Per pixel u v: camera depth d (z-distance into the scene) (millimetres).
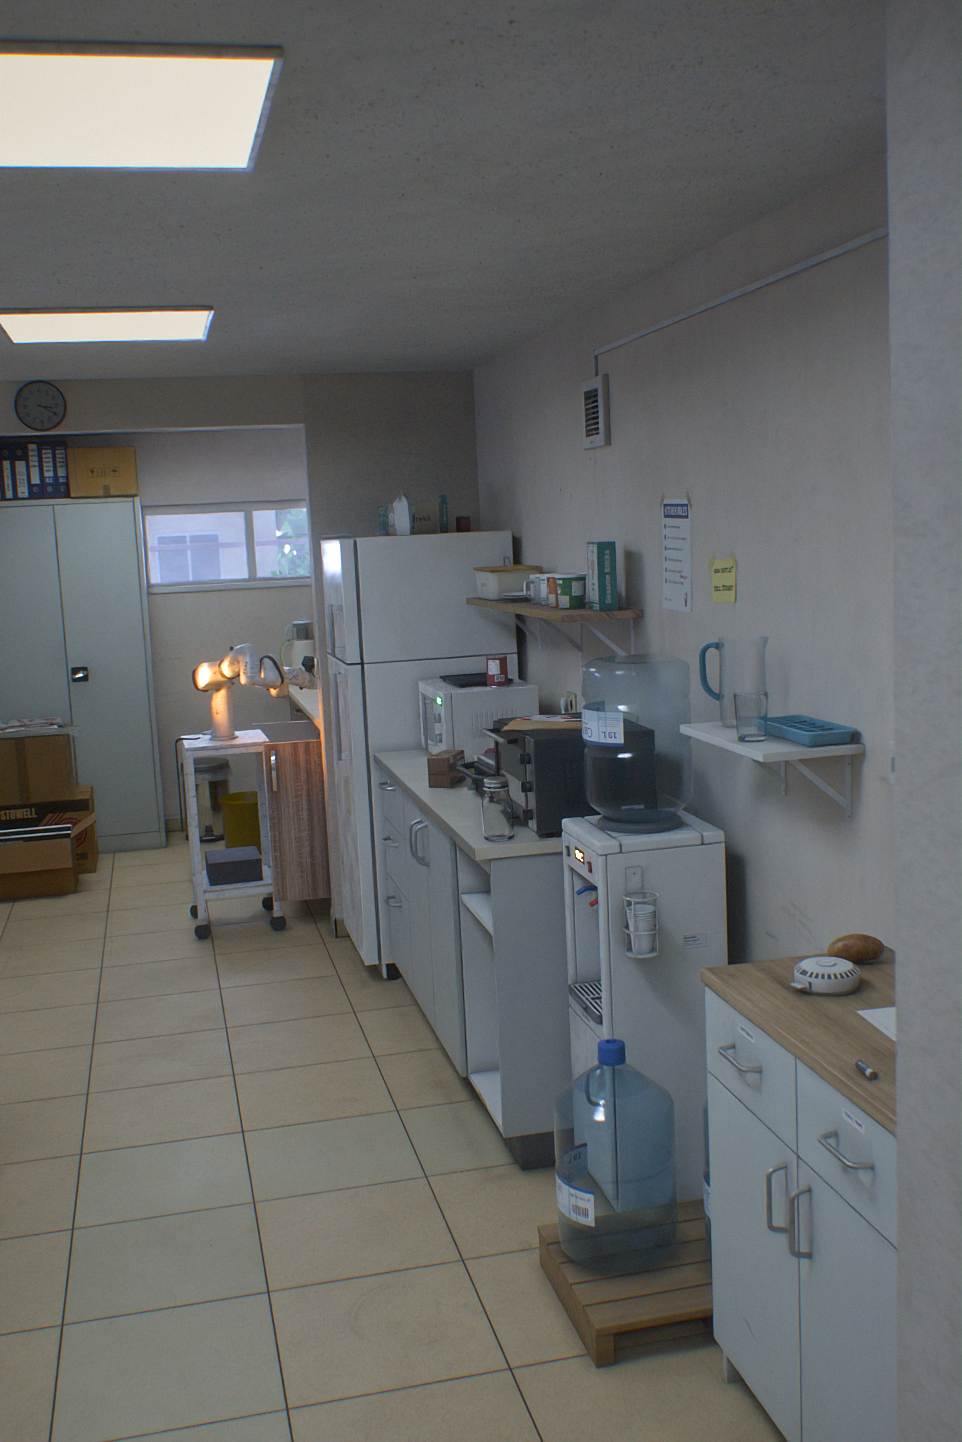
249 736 6275
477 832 3839
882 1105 2057
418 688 5330
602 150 2494
